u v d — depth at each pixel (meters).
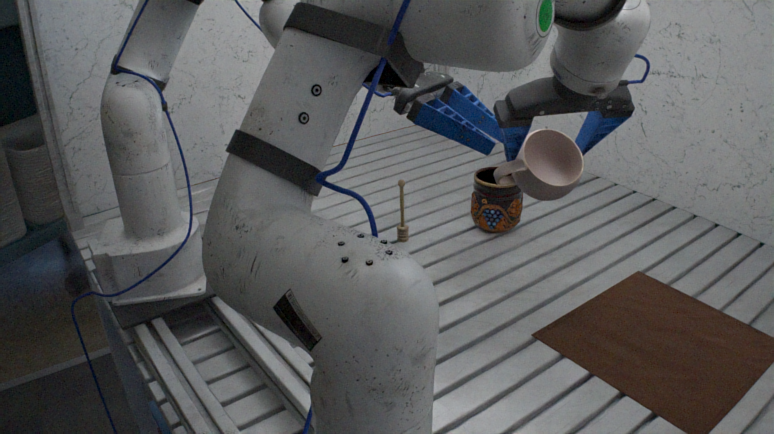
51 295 2.176
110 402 1.675
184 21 0.800
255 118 0.391
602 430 0.633
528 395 0.688
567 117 1.273
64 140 1.056
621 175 1.204
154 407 1.347
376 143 1.460
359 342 0.320
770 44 0.876
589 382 0.703
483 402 0.681
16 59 2.335
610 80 0.578
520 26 0.339
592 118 0.707
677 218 1.076
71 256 2.441
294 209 0.389
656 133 1.108
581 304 0.846
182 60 1.141
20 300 2.143
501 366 0.735
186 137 1.206
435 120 0.735
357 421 0.347
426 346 0.338
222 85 1.212
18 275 2.305
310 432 0.631
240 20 1.182
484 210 1.016
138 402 1.300
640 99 1.114
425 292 0.330
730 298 0.844
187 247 0.793
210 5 1.133
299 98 0.398
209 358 0.766
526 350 0.761
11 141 2.140
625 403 0.668
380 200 1.164
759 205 0.975
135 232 0.771
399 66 0.387
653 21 1.038
